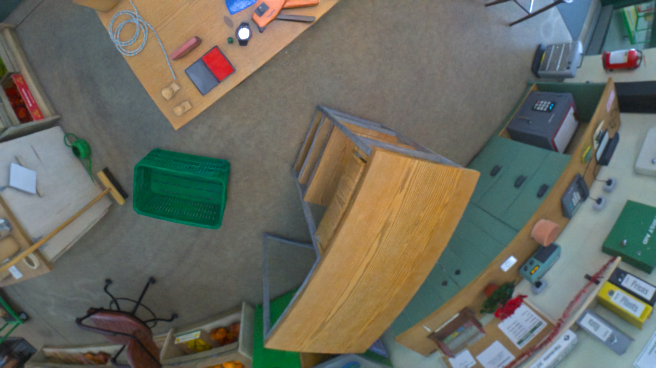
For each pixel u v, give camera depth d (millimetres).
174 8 995
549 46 1640
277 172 1707
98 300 1483
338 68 1819
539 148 1110
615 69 1076
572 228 615
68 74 1875
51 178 1377
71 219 1188
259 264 1569
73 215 1226
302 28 965
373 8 1882
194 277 1554
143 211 1422
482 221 1056
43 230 1030
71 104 1833
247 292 1515
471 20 1830
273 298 1494
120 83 1853
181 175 1709
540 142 1204
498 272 695
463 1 1860
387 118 1739
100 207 1548
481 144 1646
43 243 932
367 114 1752
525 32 1782
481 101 1712
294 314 694
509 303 454
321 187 1252
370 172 804
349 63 1822
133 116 1808
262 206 1663
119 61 1881
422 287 938
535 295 454
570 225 648
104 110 1820
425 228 743
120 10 1001
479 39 1800
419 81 1773
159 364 839
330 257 747
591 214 547
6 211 907
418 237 738
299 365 732
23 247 861
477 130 1671
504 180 1175
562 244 593
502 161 1317
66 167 1565
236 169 1721
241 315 1335
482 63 1765
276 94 1805
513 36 1784
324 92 1794
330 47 1847
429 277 974
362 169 855
